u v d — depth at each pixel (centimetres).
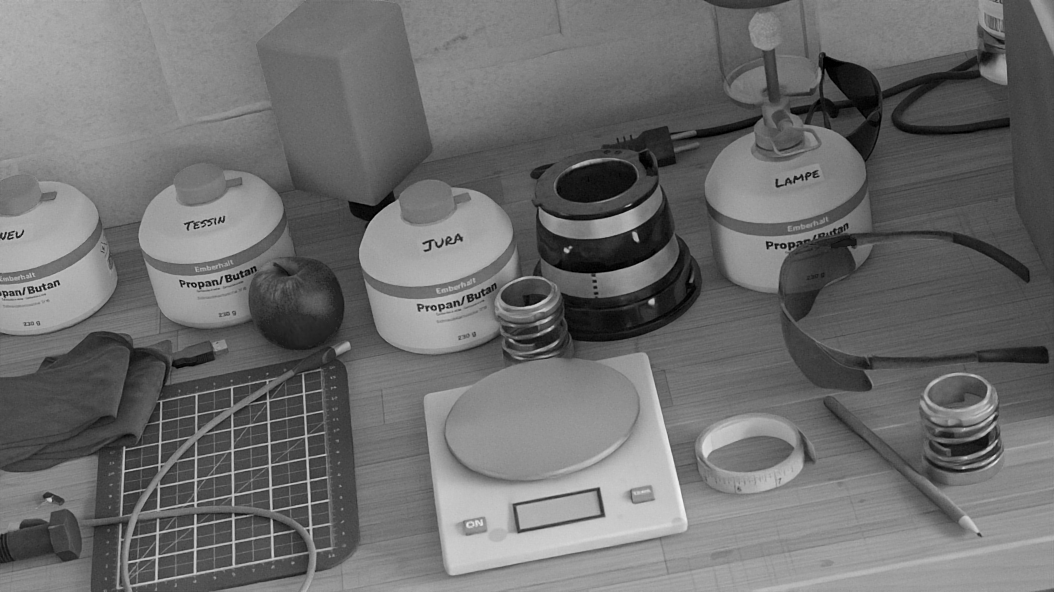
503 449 163.4
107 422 178.7
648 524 157.2
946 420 153.1
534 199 174.9
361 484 169.1
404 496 167.0
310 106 183.1
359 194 185.8
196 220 184.4
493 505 161.0
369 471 170.0
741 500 159.1
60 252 189.0
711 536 157.0
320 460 171.6
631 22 196.4
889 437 160.8
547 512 159.5
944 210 179.4
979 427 153.2
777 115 171.3
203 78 198.5
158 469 174.9
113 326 191.4
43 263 188.8
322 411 176.1
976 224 177.2
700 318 175.6
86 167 202.8
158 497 172.3
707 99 200.6
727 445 163.8
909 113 190.5
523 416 165.8
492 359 177.1
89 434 178.8
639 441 162.5
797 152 167.9
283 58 181.6
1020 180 173.1
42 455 179.1
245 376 181.6
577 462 160.7
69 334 191.9
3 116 199.9
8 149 201.7
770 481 159.0
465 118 201.0
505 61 198.2
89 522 171.1
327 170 186.3
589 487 160.3
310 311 179.5
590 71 198.9
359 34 180.0
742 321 174.2
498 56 197.8
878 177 184.6
